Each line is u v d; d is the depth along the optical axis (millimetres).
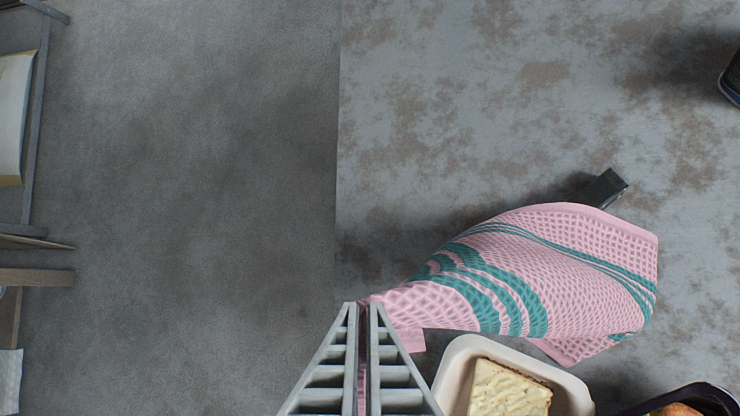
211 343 1658
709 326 478
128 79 1930
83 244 1898
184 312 1709
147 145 1856
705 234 489
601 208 496
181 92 1835
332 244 1560
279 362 1568
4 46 2039
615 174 494
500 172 561
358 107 630
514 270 298
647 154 515
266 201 1658
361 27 643
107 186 1895
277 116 1686
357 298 598
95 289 1851
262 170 1678
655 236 495
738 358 467
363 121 625
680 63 515
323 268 1560
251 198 1678
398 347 161
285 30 1719
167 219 1783
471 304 249
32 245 1863
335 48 1645
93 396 1791
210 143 1763
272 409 1556
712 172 493
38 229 1939
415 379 147
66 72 2047
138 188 1844
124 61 1948
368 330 171
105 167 1911
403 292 213
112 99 1944
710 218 489
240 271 1657
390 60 624
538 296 303
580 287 356
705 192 493
